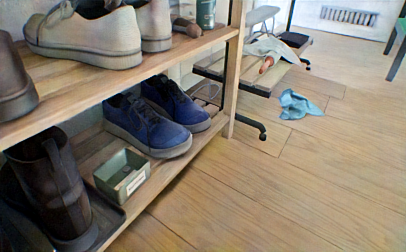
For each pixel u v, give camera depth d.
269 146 0.793
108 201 0.473
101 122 0.711
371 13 1.903
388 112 1.013
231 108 0.750
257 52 0.995
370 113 0.999
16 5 0.468
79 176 0.371
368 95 1.138
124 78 0.353
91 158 0.585
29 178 0.307
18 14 0.475
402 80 1.310
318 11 2.125
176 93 0.699
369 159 0.760
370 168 0.726
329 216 0.582
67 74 0.356
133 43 0.361
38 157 0.408
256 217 0.573
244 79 0.792
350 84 1.235
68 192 0.341
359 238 0.538
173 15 0.738
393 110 1.029
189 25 0.523
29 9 0.488
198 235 0.529
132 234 0.524
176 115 0.679
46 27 0.377
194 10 0.903
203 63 0.894
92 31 0.349
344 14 2.047
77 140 0.638
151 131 0.590
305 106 0.973
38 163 0.296
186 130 0.608
